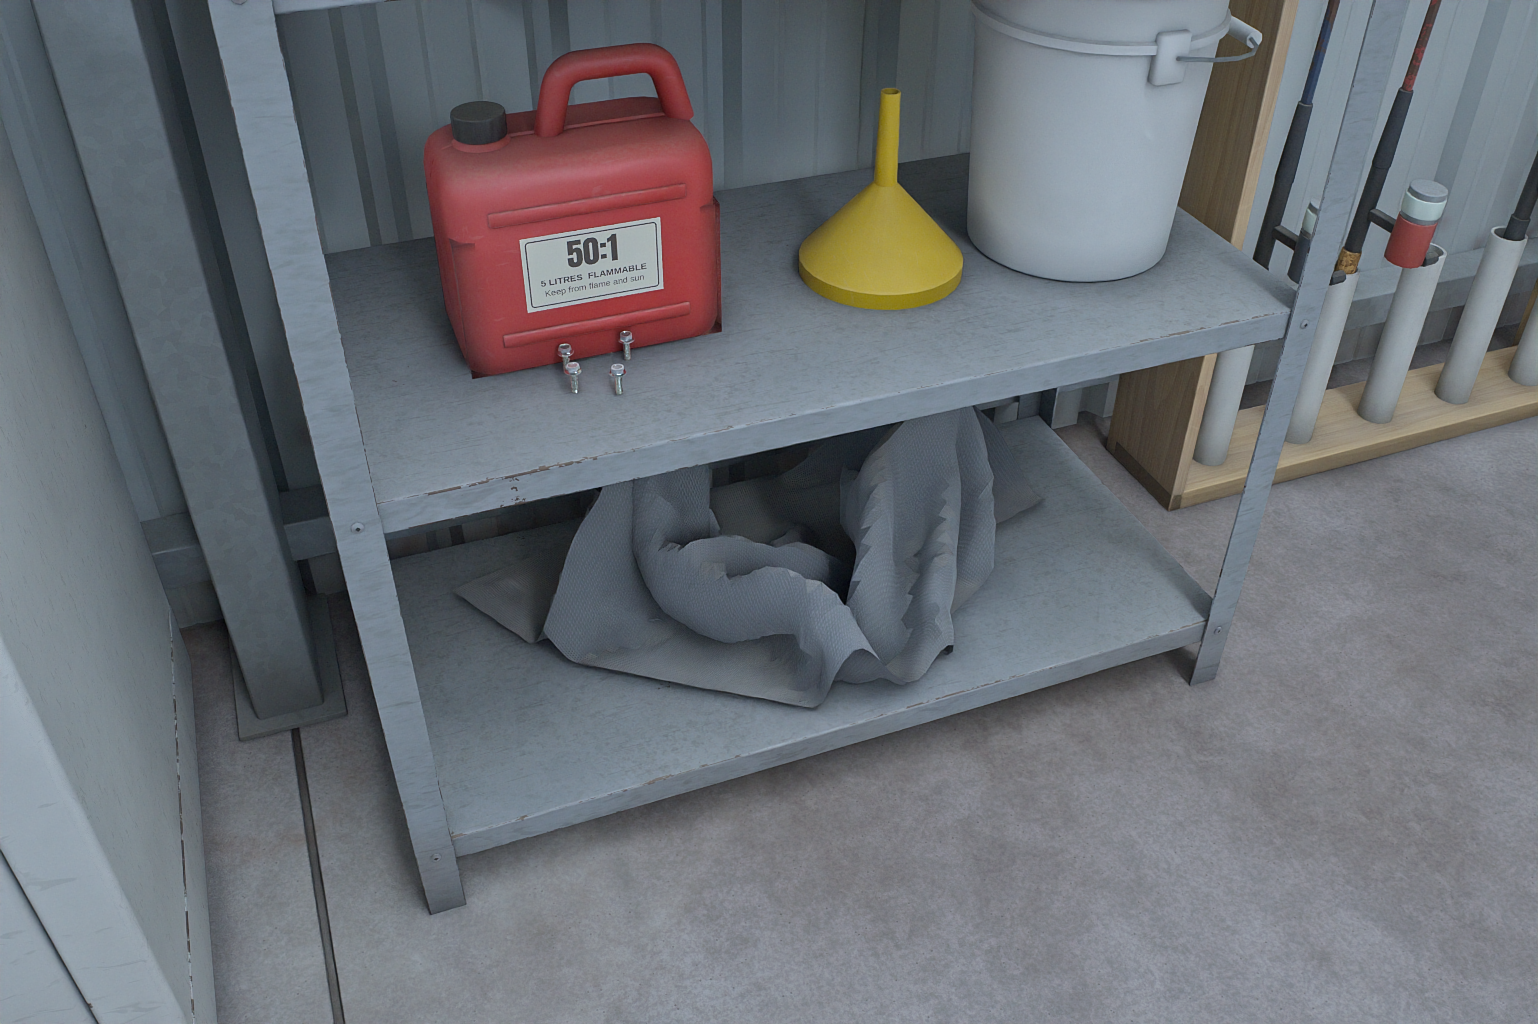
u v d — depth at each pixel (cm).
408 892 133.5
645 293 116.2
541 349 115.6
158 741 122.9
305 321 91.0
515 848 138.0
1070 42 114.9
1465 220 205.8
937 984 126.0
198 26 125.0
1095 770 147.0
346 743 148.9
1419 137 192.3
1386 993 125.3
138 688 119.2
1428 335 218.7
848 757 148.2
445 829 125.0
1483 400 201.0
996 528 164.3
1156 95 118.3
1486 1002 124.4
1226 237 159.0
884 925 131.2
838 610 131.6
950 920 131.7
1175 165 125.5
